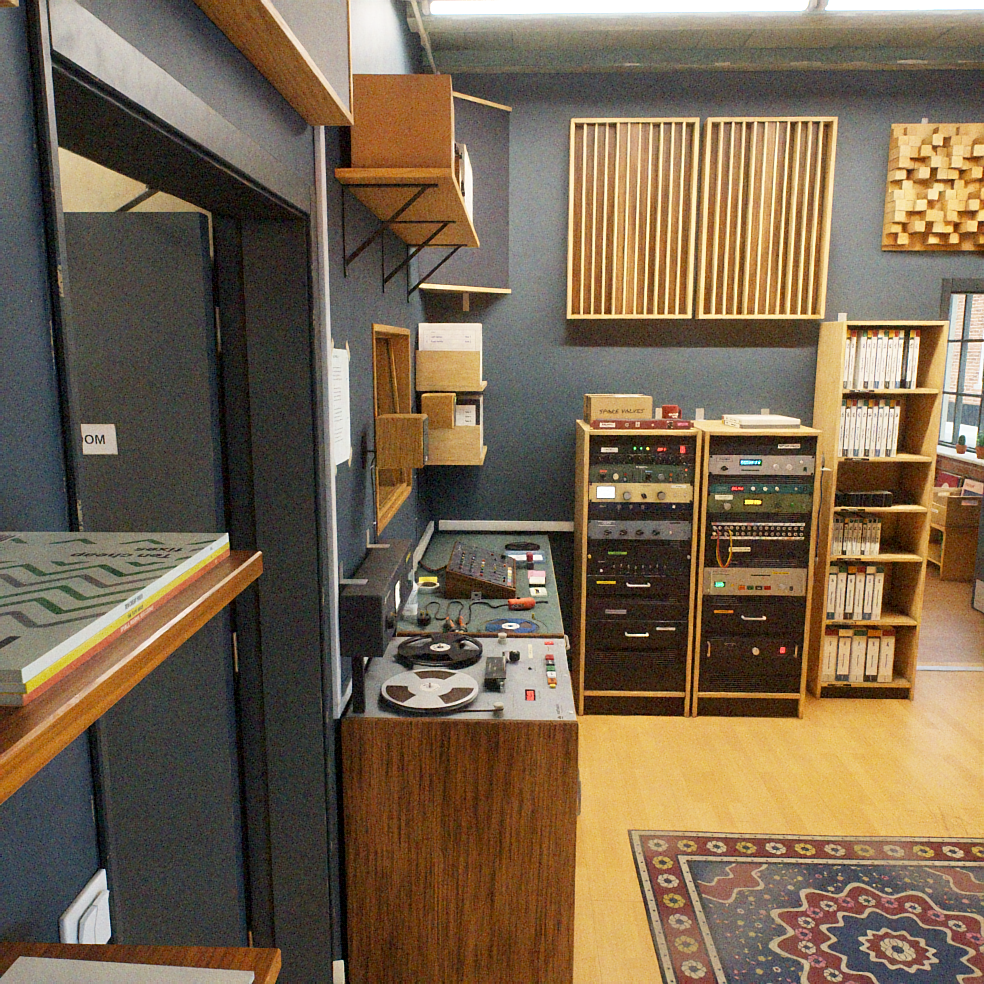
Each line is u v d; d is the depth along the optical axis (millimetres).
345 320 2253
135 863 2030
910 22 3451
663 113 4109
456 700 2217
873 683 4222
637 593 3941
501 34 3787
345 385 2249
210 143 1222
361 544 2509
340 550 2209
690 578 3917
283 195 1604
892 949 2473
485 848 2174
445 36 3814
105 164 1328
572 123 4026
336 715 2123
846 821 3151
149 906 2050
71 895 877
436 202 2461
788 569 3902
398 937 2226
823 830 3092
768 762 3599
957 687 4398
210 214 1882
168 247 1779
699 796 3325
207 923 2054
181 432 1846
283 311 1845
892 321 3913
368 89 2114
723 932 2544
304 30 1436
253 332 1855
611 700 4059
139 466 1861
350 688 2266
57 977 698
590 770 3528
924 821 3152
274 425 1889
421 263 3873
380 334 3242
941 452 7090
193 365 1820
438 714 2185
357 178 2113
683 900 2691
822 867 2863
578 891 2743
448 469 4446
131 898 2047
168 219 1769
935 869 2853
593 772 3511
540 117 4130
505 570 3544
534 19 3426
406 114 2127
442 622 3038
